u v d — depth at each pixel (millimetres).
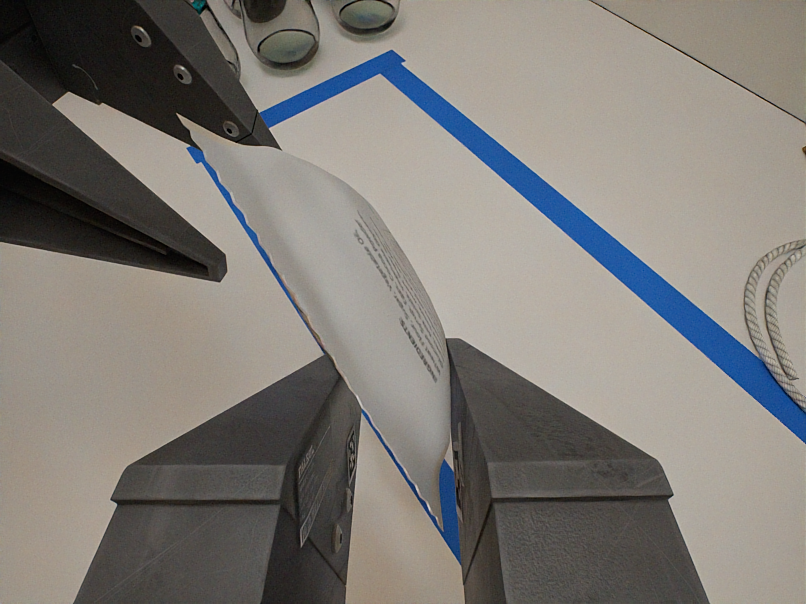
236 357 362
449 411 92
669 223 408
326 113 503
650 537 54
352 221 91
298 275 70
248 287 394
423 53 550
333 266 80
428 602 275
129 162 480
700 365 341
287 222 77
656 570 52
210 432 73
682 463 308
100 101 150
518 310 371
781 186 423
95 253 125
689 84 501
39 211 124
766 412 321
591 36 553
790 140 452
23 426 342
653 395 332
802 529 284
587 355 349
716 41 493
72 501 313
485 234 411
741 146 451
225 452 66
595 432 69
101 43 129
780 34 440
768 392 328
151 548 56
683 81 504
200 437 71
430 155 464
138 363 363
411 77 528
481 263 396
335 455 96
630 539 54
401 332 87
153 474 61
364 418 333
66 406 348
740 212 410
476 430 71
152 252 131
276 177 78
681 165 442
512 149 462
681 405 327
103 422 340
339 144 478
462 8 596
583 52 538
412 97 510
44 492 317
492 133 475
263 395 92
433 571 283
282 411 83
